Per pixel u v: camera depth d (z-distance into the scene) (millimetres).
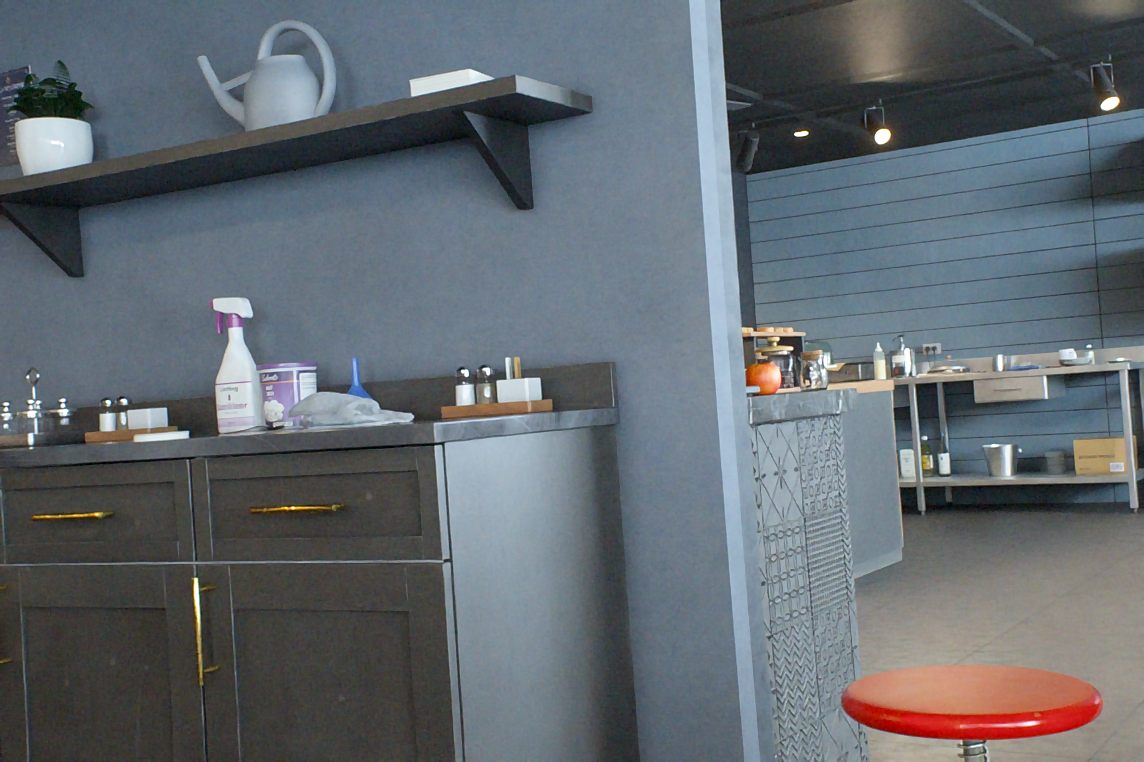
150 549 2360
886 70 7568
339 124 2488
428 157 2688
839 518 3030
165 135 3050
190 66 3005
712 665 2403
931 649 4773
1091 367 8713
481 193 2626
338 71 2797
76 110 3051
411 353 2723
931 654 4689
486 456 2150
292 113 2646
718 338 2407
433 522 2053
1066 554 6948
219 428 2823
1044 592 5830
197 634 2247
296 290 2872
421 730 2074
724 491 2386
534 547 2245
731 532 2398
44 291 3264
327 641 2175
